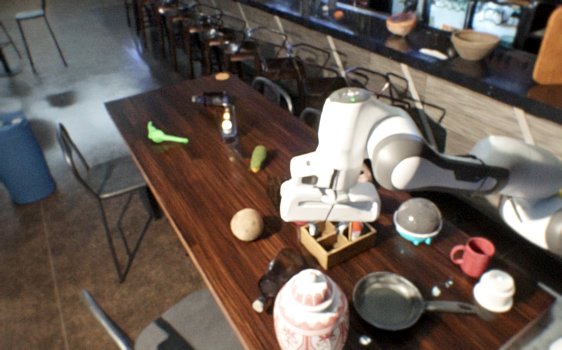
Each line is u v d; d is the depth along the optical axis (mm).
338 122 673
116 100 2523
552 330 1175
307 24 3407
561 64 2054
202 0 5865
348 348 1095
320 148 736
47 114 4498
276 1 3986
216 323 1493
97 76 5426
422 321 1155
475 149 753
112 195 2179
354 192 789
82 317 2264
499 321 1143
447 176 651
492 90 2147
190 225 1533
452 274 1291
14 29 7797
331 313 937
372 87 3335
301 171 741
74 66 5807
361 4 6377
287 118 2233
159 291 2401
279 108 2340
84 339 2148
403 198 1620
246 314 1197
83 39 6964
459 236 1432
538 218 769
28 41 7028
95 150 3798
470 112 2596
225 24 5451
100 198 2179
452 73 2331
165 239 2769
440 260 1343
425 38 2833
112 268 2564
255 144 2013
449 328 1132
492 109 2451
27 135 2951
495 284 1157
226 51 3772
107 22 7896
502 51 2585
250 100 2446
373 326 1148
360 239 1345
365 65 3315
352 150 699
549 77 2093
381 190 1669
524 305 1183
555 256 2230
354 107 658
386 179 640
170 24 5131
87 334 2173
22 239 2814
